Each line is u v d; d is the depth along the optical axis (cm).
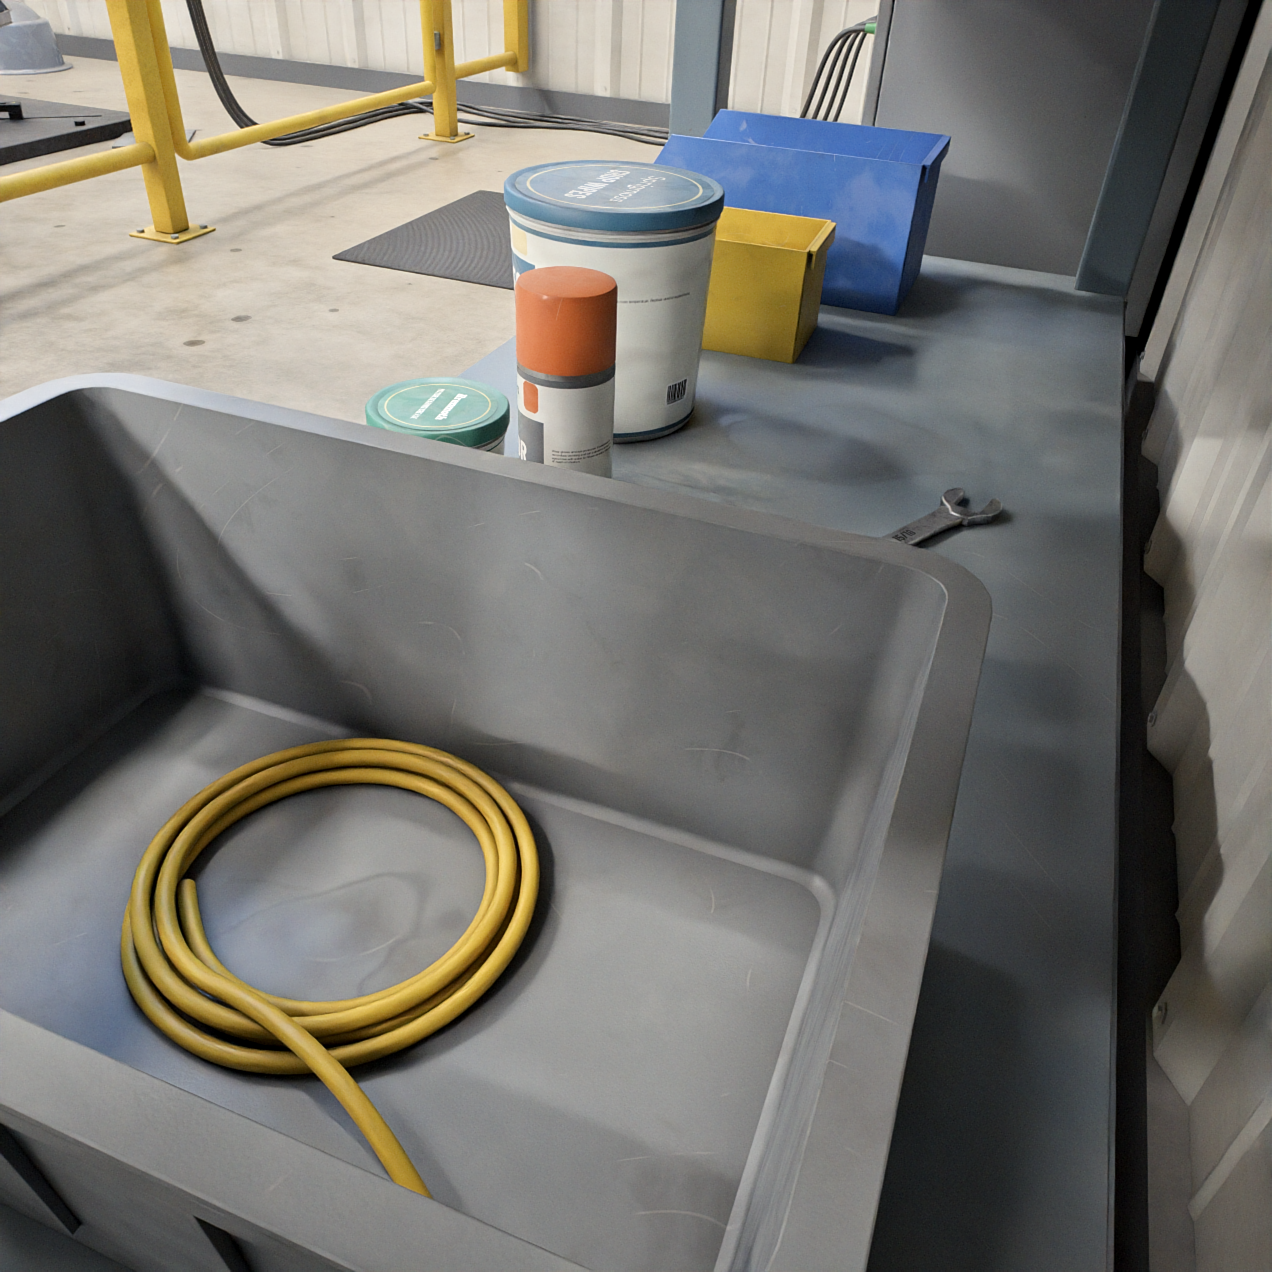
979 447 103.8
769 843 57.5
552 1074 47.5
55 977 50.5
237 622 64.4
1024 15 144.5
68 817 58.8
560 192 92.3
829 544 48.0
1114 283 144.3
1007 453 102.9
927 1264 42.0
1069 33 143.8
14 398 56.9
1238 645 76.4
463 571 56.1
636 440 101.0
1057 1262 42.3
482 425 83.9
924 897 31.5
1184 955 63.7
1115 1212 62.6
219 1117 25.1
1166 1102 62.2
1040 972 53.6
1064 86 147.3
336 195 247.4
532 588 55.0
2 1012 27.1
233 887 55.3
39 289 187.0
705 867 57.8
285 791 60.3
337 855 57.4
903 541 86.5
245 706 67.0
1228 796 69.7
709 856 58.5
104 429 60.1
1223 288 118.9
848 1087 26.4
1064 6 142.4
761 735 54.2
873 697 50.6
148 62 198.5
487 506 53.5
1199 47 127.2
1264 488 73.4
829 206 129.9
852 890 43.7
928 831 33.7
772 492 94.3
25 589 58.1
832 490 95.1
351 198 245.8
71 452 59.2
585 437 69.1
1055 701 71.6
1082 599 82.2
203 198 240.4
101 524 62.1
